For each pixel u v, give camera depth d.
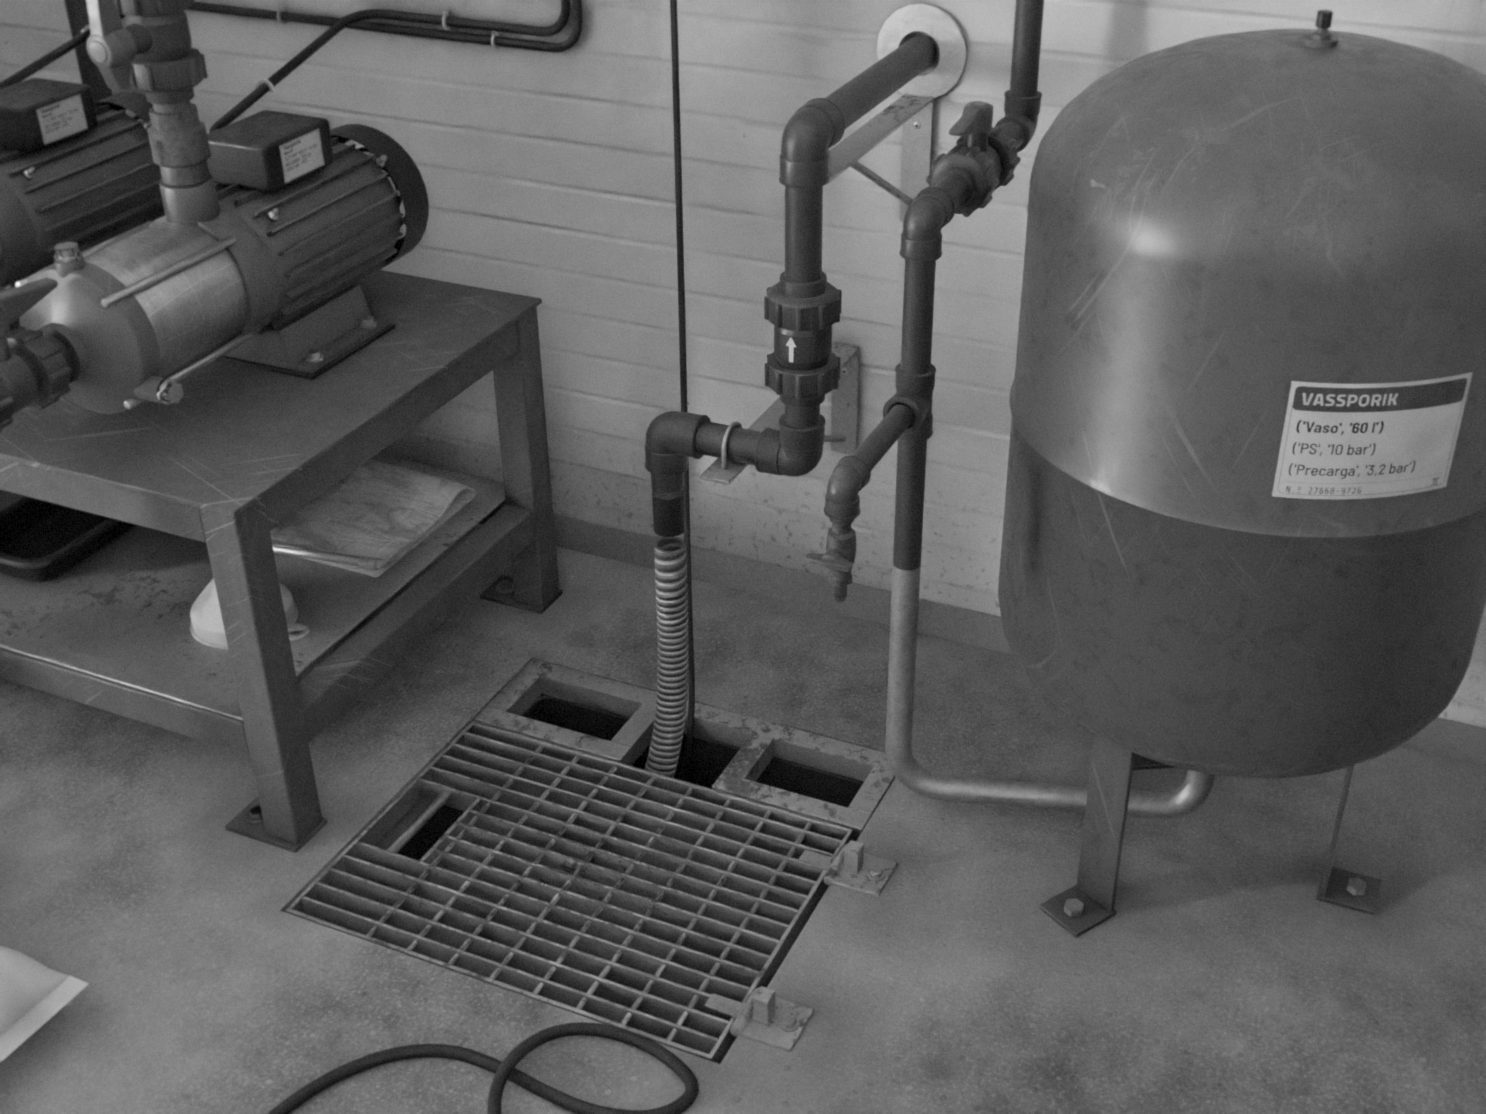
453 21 1.803
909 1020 1.442
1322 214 1.112
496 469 2.104
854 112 1.445
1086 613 1.333
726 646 1.928
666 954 1.531
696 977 1.496
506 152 1.872
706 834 1.652
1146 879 1.590
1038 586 1.377
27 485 1.541
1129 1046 1.416
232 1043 1.426
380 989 1.477
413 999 1.467
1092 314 1.223
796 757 1.781
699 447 1.575
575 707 1.884
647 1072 1.396
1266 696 1.289
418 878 1.605
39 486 1.535
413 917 1.556
